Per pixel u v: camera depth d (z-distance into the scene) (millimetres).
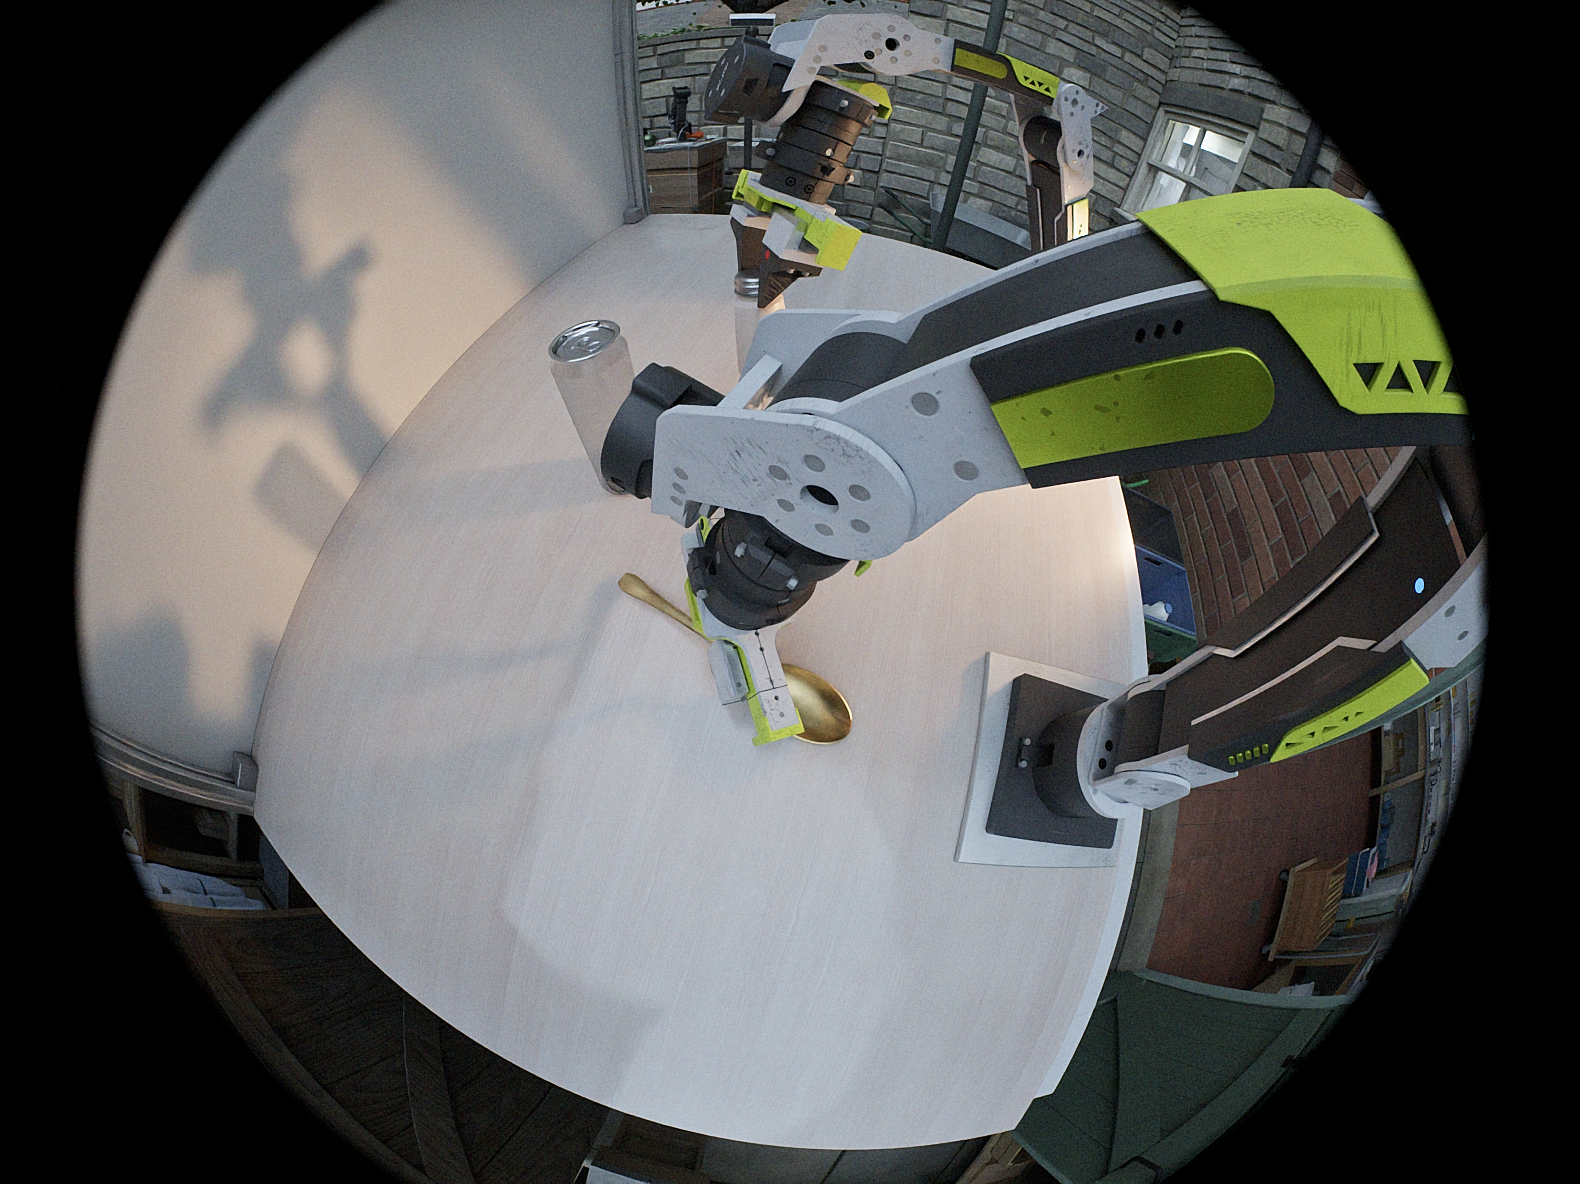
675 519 185
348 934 181
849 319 129
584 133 489
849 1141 150
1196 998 386
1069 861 275
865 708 341
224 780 164
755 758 320
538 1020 197
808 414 104
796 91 147
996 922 261
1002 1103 158
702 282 623
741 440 113
